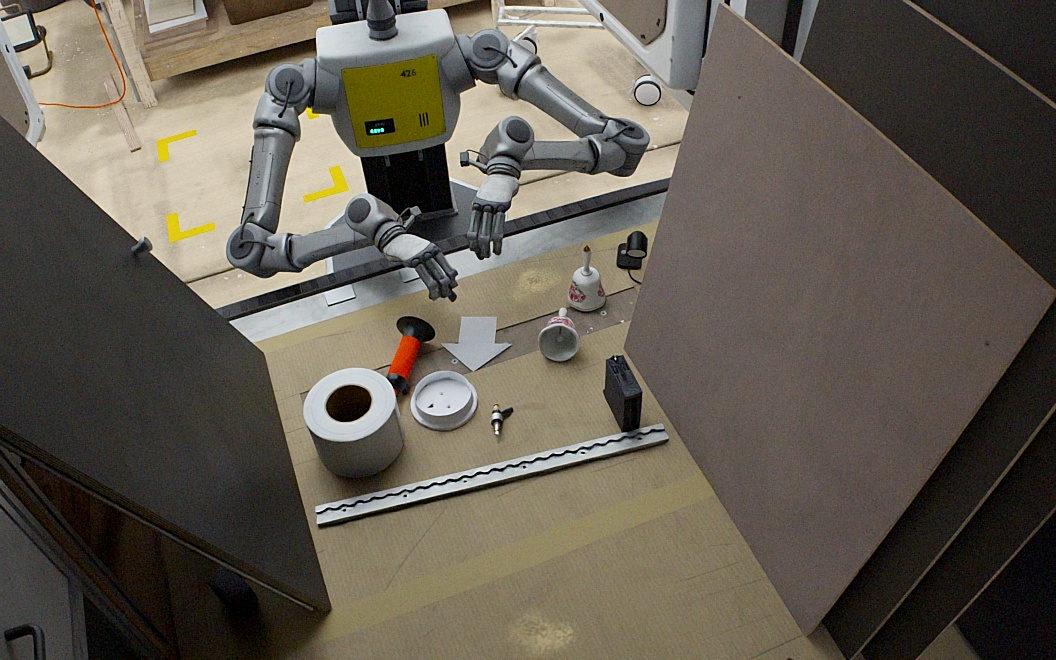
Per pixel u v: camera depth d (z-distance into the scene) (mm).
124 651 987
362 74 1855
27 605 738
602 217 1846
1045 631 1029
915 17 831
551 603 1273
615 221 1836
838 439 1078
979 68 773
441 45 1862
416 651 1230
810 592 1189
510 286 1716
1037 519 847
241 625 1261
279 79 1824
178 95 3446
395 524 1370
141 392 1091
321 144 3146
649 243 1786
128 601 1107
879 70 898
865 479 1042
